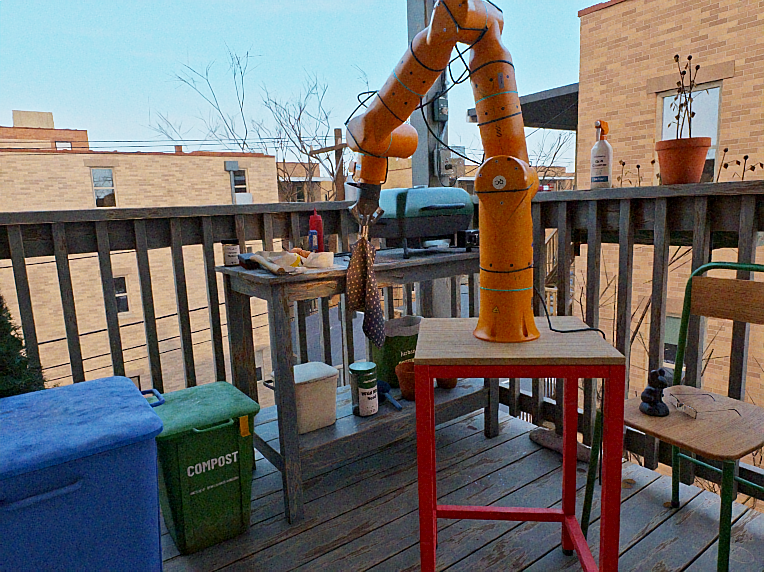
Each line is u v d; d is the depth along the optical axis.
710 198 1.584
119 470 1.030
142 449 1.051
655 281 1.731
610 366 1.045
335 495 1.870
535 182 1.214
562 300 2.039
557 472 1.964
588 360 1.048
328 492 1.892
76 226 1.743
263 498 1.870
